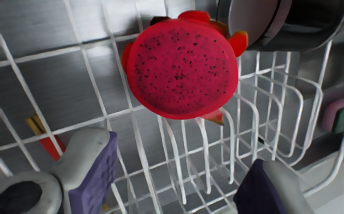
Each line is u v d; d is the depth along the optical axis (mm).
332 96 386
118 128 247
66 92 207
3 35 169
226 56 135
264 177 57
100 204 57
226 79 145
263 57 283
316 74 431
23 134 209
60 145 220
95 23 191
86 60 181
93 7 185
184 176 326
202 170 336
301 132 398
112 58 210
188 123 283
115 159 65
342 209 295
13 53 177
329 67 455
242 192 67
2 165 191
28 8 168
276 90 321
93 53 201
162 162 270
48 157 229
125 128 250
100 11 188
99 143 54
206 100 159
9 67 180
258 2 172
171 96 163
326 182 259
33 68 188
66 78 202
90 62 204
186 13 135
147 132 264
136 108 222
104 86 219
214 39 131
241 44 136
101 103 202
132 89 167
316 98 250
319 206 306
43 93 200
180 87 157
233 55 134
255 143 200
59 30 183
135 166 281
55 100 207
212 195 341
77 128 228
